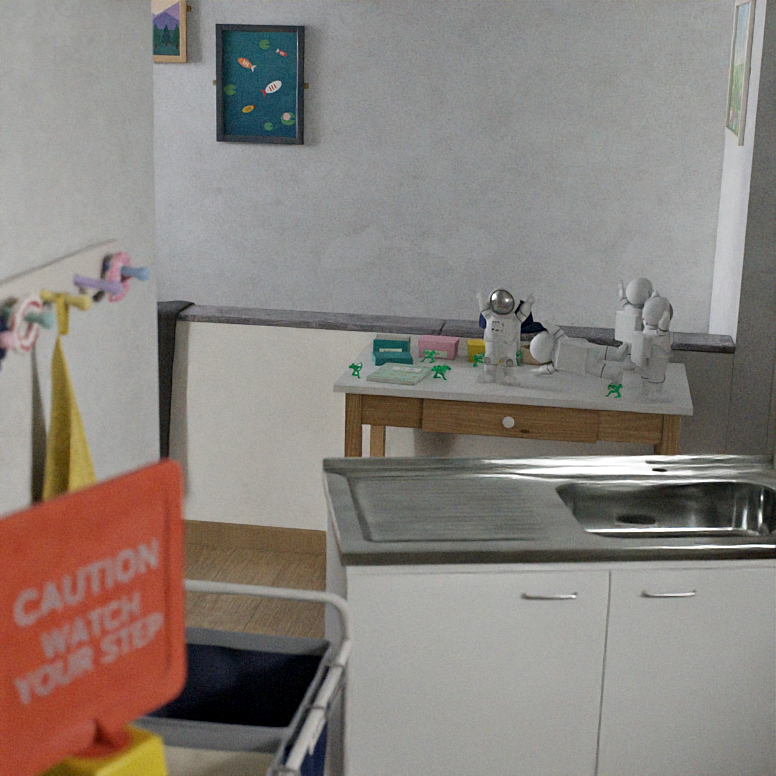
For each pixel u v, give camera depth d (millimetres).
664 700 2636
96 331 2196
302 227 5533
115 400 2304
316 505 4630
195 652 2396
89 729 1311
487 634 2558
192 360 4576
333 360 4497
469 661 2568
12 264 1869
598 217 5333
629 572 2560
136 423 2416
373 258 5517
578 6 5156
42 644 1244
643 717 2640
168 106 5502
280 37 5357
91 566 1282
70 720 1291
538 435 3882
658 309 3782
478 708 2595
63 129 2012
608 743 2646
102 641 1311
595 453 4429
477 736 2609
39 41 1909
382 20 5285
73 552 1259
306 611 4205
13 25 1824
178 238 5629
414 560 2500
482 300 3953
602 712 2627
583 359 3941
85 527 1267
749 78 4383
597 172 5293
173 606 1388
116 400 2308
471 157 5357
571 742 2636
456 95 5309
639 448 4402
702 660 2624
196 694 2409
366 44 5317
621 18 5142
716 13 5084
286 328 4496
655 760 2667
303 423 4566
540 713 2612
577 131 5268
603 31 5164
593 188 5310
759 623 2618
